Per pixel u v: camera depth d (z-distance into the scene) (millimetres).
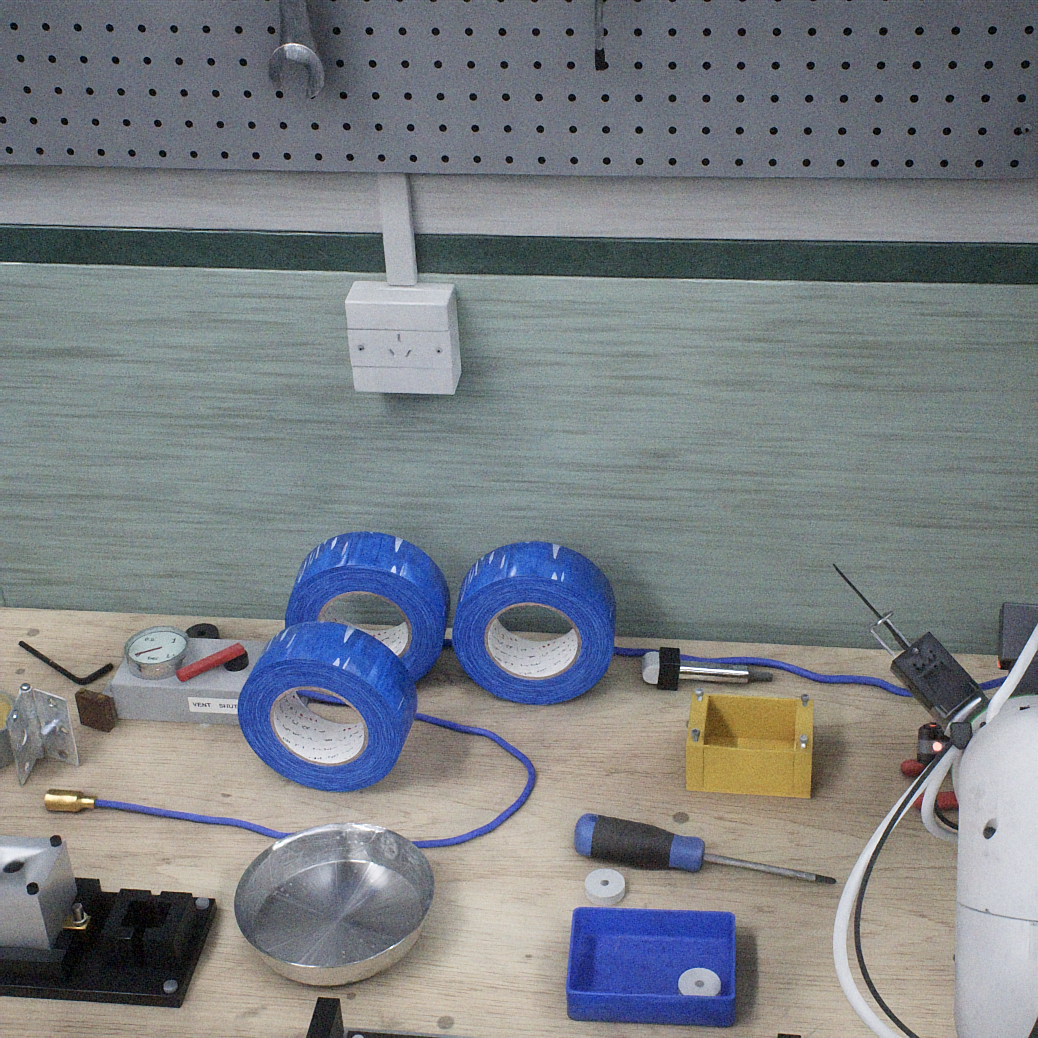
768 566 1762
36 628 1856
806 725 1613
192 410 1757
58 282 1703
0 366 1760
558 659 1719
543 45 1496
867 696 1715
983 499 1692
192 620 1854
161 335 1718
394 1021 1440
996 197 1539
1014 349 1609
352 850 1558
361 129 1556
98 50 1552
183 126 1577
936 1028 1412
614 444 1714
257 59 1536
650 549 1770
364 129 1556
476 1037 1409
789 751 1588
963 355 1618
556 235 1610
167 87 1560
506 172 1559
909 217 1558
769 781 1608
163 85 1560
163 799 1650
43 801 1656
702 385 1668
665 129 1520
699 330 1639
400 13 1499
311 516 1804
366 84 1534
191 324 1707
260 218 1640
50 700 1767
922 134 1494
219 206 1639
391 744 1602
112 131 1589
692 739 1606
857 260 1584
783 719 1653
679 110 1510
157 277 1686
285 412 1744
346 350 1699
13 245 1689
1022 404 1636
